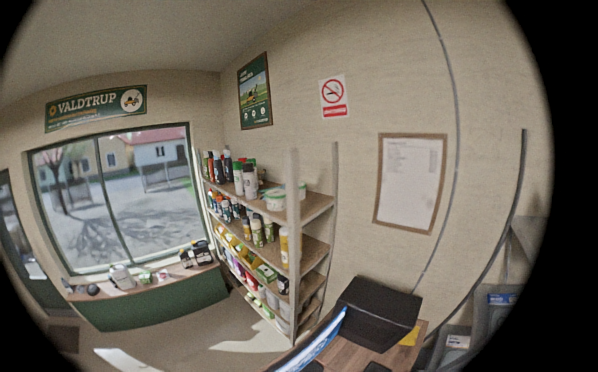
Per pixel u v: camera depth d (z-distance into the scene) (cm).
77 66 49.7
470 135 26.0
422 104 40.3
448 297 23.8
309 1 61.2
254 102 118.8
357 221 70.2
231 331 104.6
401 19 34.0
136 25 51.9
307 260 73.0
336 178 74.1
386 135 53.6
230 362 65.0
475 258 19.0
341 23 55.6
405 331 20.6
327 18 59.9
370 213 64.5
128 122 107.4
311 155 87.9
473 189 25.8
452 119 31.4
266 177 123.7
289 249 60.1
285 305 77.2
